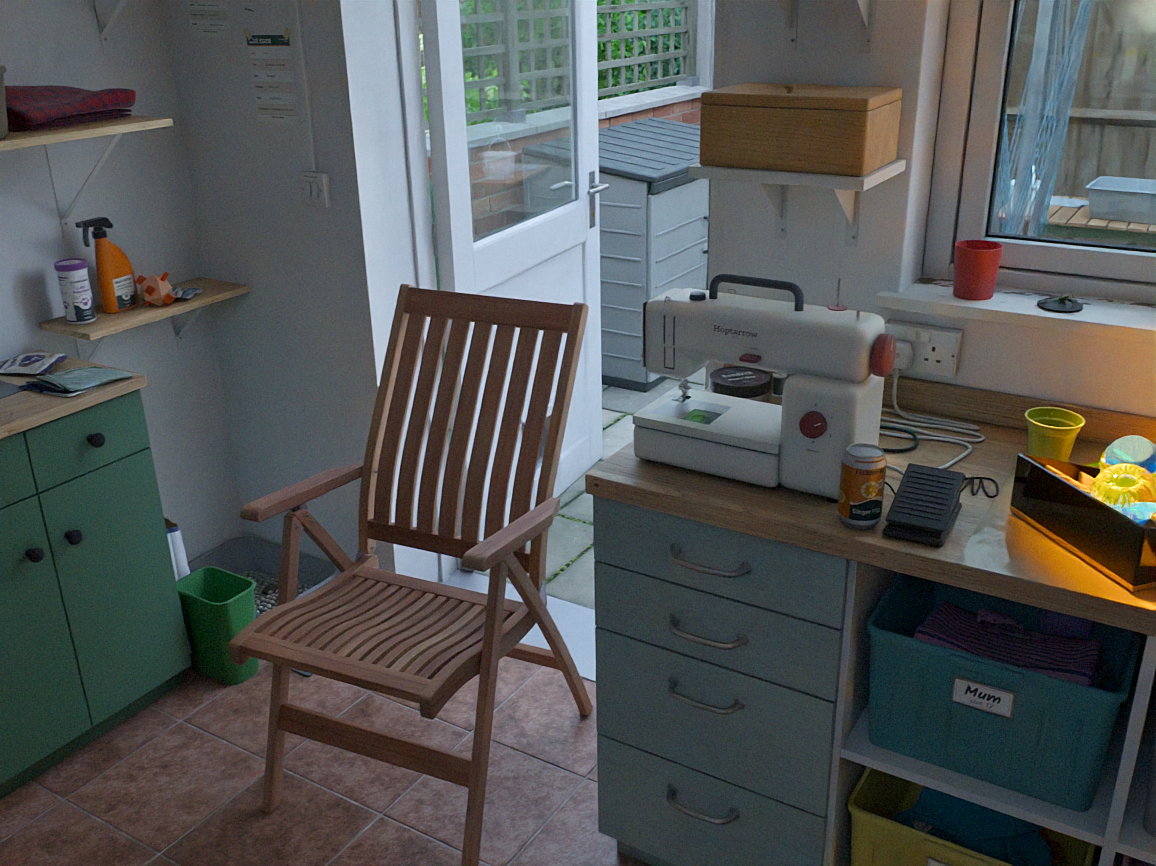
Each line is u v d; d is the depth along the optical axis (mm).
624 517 1883
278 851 2304
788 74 2043
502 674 2873
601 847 2298
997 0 1955
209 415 3222
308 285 2906
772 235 2169
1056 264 2054
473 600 2397
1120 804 1604
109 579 2544
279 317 3009
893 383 2121
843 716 1811
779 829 1940
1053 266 2058
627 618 1958
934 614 1926
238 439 3290
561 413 2361
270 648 2166
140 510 2582
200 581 2895
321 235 2819
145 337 2982
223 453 3296
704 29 6088
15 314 2652
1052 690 1627
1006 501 1748
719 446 1817
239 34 2730
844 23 1959
